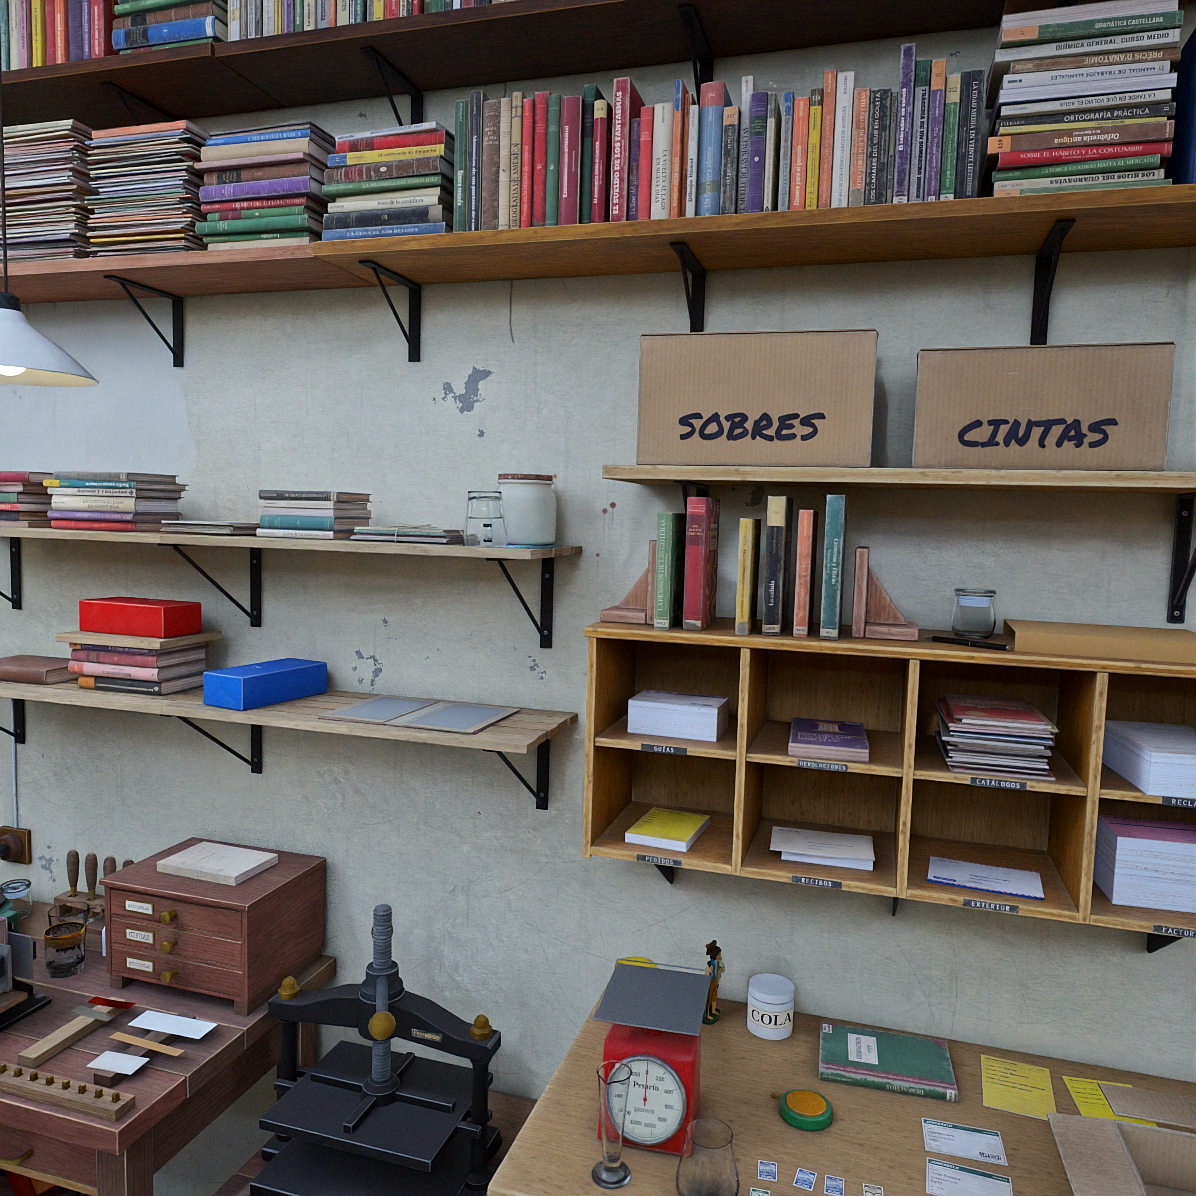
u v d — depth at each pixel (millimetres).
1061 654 1363
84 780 2228
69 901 2153
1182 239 1438
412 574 1931
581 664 1837
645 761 1805
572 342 1793
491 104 1581
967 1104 1493
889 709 1664
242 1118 2166
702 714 1553
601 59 1682
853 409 1430
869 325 1633
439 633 1923
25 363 1513
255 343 1999
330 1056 1793
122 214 1826
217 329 2024
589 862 1864
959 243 1490
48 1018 1776
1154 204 1287
